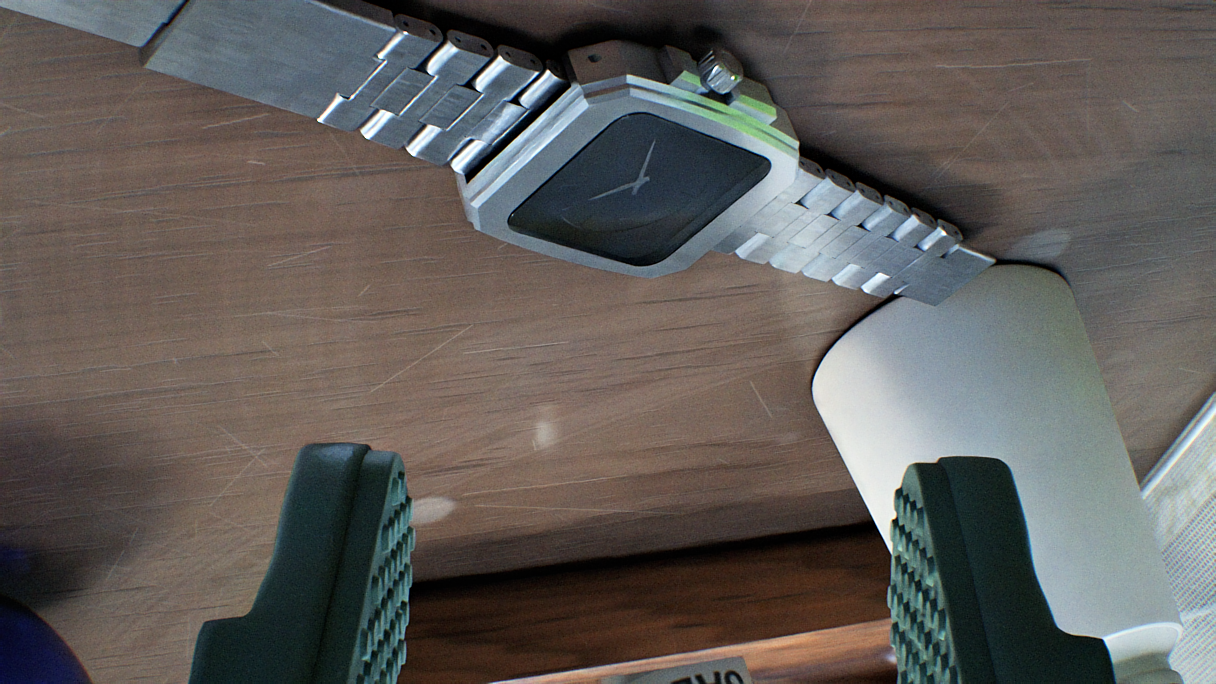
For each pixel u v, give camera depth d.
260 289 0.287
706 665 0.451
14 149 0.238
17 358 0.282
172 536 0.353
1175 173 0.343
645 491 0.400
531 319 0.320
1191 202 0.356
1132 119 0.320
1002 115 0.306
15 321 0.273
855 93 0.287
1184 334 0.415
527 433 0.358
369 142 0.262
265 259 0.280
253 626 0.159
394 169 0.270
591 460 0.378
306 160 0.261
